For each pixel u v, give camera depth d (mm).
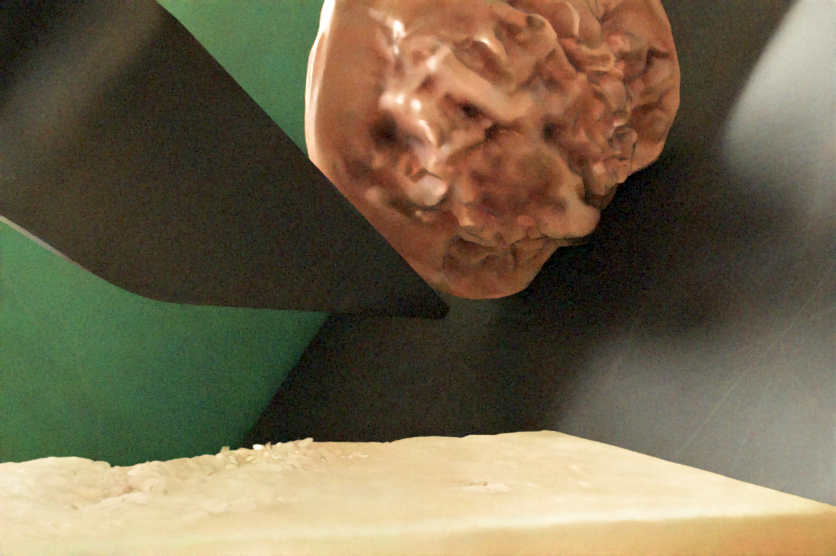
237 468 118
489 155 165
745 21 195
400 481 110
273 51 226
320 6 232
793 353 141
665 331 159
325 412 201
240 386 218
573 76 165
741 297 153
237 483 109
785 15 189
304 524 96
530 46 165
